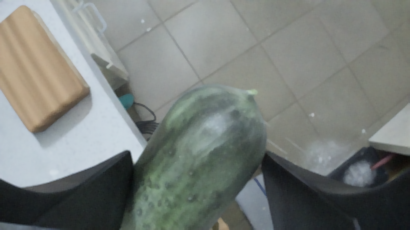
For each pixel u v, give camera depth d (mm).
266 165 149
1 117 260
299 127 1098
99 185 106
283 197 121
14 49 237
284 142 1093
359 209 66
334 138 1107
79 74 259
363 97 1118
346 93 1113
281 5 1100
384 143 1001
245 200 1000
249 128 134
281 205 124
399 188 52
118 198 130
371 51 1123
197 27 1077
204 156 131
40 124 240
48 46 240
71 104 250
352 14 1120
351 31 1118
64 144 264
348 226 69
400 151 930
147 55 1064
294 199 108
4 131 260
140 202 142
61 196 78
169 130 142
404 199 51
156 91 1064
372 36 1124
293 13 1103
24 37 238
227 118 132
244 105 140
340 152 1108
